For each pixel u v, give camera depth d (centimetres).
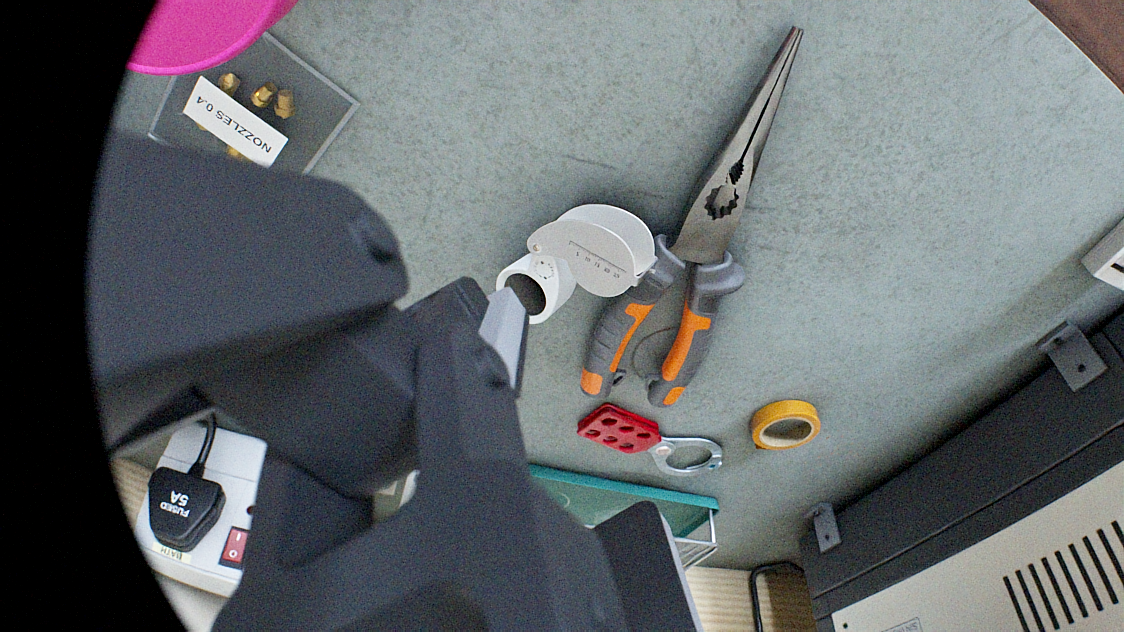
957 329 34.5
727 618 58.4
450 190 24.0
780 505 51.2
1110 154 25.7
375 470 5.2
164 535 26.7
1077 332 35.2
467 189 24.1
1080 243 30.0
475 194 24.3
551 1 18.9
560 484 43.9
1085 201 27.8
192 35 9.7
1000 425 38.9
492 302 9.2
